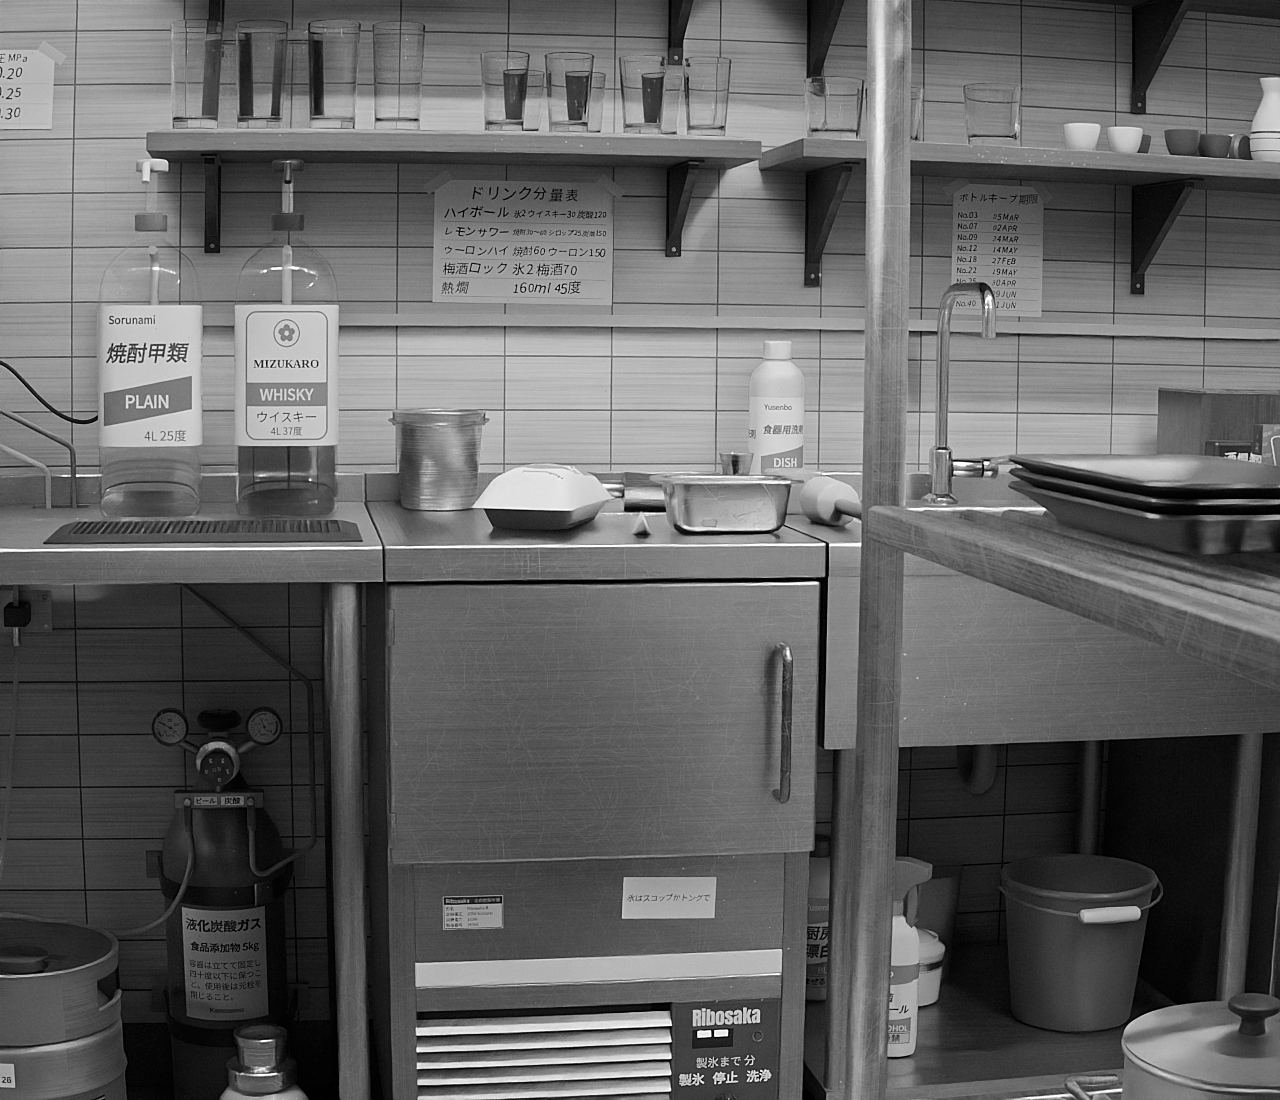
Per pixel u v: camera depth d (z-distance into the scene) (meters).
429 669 2.313
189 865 2.704
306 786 2.904
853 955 1.363
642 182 2.899
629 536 2.420
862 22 2.930
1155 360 3.060
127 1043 2.896
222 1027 2.733
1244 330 3.068
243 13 2.777
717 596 2.362
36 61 2.732
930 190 2.973
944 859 3.083
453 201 2.854
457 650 2.316
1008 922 2.730
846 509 2.500
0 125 2.733
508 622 2.323
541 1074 2.428
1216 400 2.846
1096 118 3.006
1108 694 2.459
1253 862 2.542
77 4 2.735
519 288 2.883
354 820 2.334
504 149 2.659
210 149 2.593
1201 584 0.959
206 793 2.689
